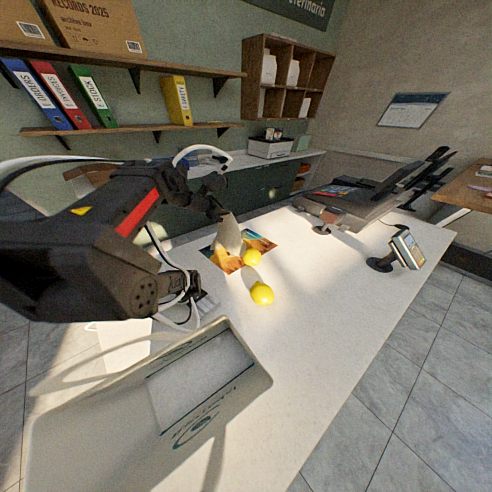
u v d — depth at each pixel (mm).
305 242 742
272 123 2020
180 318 468
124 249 127
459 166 1603
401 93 1599
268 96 1689
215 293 533
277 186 2366
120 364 384
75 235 104
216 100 1505
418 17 1326
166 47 1113
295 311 492
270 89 1635
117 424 236
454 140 1537
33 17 695
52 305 129
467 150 1517
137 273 148
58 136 1128
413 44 1410
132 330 441
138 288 149
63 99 885
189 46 1168
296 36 1491
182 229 1911
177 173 274
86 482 167
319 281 578
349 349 417
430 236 797
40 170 1202
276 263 640
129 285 136
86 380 151
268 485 266
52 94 912
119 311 132
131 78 1126
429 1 1258
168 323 208
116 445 217
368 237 781
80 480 164
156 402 336
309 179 2834
